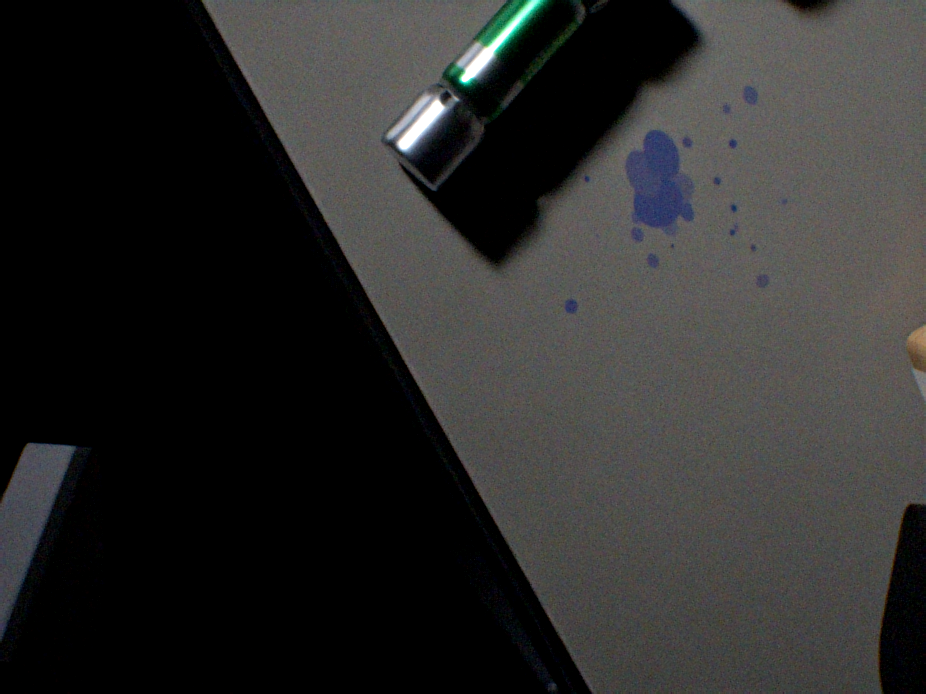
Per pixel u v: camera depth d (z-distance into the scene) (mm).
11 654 168
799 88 348
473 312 342
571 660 357
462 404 344
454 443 345
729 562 359
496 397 345
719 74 345
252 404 1270
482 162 339
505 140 339
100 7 1213
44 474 192
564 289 345
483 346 343
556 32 325
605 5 329
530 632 375
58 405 1245
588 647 356
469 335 343
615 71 341
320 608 1300
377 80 333
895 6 350
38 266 1229
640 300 348
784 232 352
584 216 344
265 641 1156
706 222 348
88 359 1244
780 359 355
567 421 349
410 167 325
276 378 1271
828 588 364
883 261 356
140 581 1132
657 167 345
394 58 333
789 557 361
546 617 354
